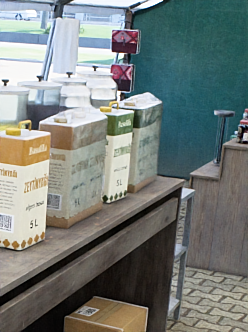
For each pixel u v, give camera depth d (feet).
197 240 20.373
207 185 19.878
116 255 8.692
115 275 11.355
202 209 20.098
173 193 10.648
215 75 30.112
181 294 16.827
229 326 16.782
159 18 30.435
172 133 31.460
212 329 16.587
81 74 15.599
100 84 15.445
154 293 11.158
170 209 10.376
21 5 23.184
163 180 10.539
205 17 29.686
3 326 6.398
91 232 7.864
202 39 29.983
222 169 19.604
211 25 29.742
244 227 19.741
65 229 7.926
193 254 20.520
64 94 14.393
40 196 7.247
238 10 29.114
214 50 29.955
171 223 10.773
